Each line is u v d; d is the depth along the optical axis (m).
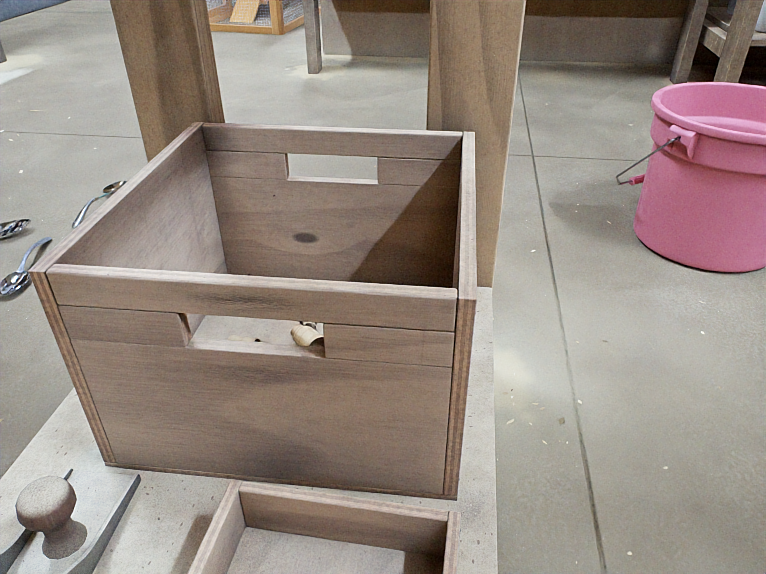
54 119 1.780
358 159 1.518
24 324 0.967
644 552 0.637
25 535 0.455
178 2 0.608
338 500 0.434
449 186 0.650
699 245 1.059
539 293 1.030
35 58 2.375
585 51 2.262
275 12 2.656
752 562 0.627
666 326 0.954
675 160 1.035
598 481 0.712
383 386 0.430
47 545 0.445
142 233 0.536
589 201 1.318
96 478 0.504
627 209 1.286
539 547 0.642
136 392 0.464
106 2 3.416
